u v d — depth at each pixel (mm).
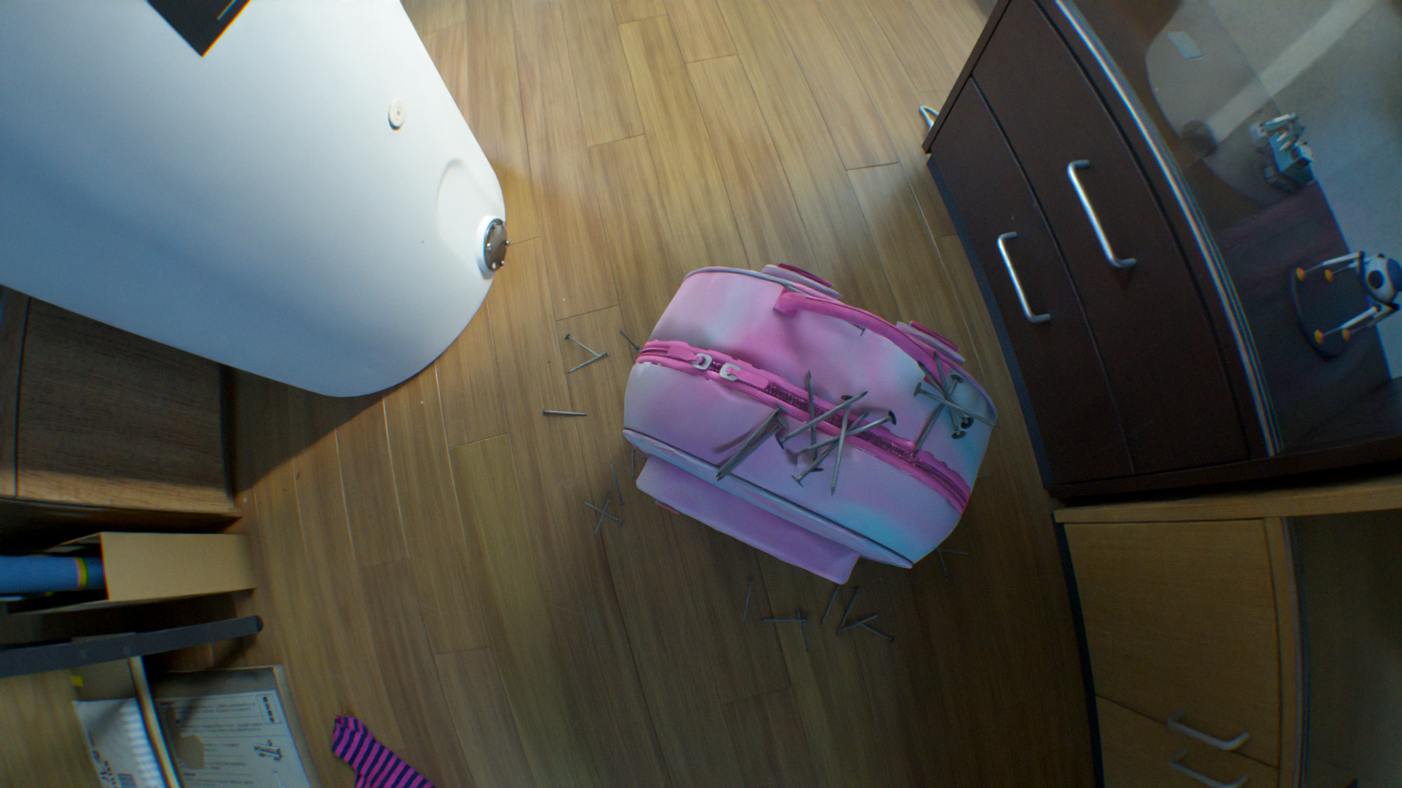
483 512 793
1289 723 318
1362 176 352
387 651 750
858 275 861
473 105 927
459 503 795
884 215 882
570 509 795
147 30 193
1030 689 743
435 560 779
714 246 869
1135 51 439
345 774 705
